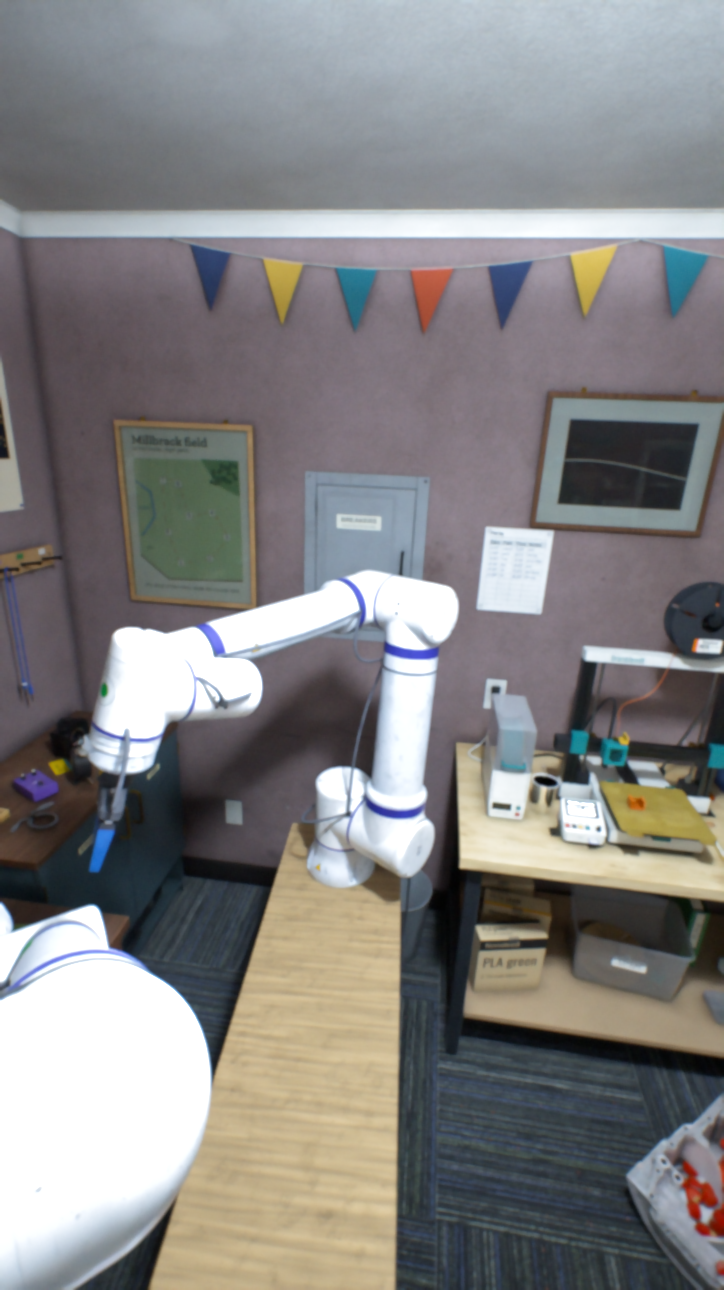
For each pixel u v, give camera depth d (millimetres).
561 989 1846
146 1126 272
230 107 1131
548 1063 1811
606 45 917
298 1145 997
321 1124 1029
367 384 1779
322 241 1670
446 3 846
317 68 1003
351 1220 903
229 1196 925
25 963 568
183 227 1691
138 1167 265
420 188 1443
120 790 785
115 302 1800
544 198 1468
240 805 2367
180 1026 314
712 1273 1281
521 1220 1436
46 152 1344
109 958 383
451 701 2091
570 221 1554
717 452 1696
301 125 1184
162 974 2055
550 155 1258
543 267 1617
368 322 1723
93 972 326
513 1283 1326
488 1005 1782
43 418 1946
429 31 903
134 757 814
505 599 1940
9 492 1819
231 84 1059
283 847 2415
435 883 2369
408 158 1298
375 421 1812
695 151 1216
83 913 796
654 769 1873
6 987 712
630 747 1670
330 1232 888
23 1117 254
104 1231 256
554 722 2064
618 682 1983
